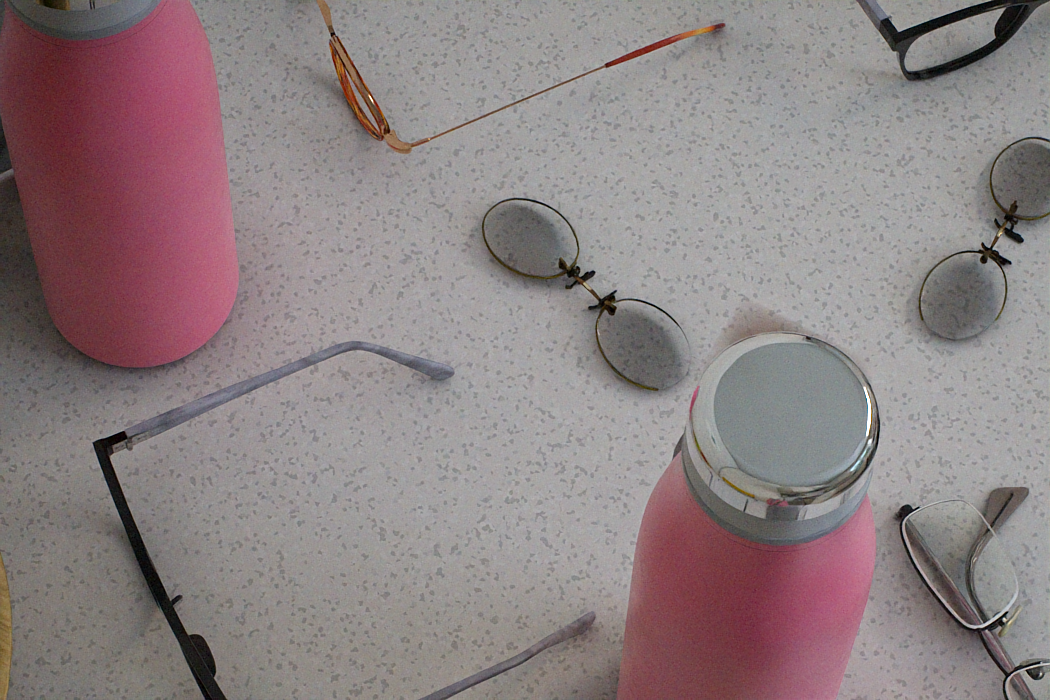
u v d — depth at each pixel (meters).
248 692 0.967
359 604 0.984
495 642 0.980
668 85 1.084
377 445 1.010
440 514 1.000
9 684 0.963
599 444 1.015
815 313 1.044
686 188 1.064
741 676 0.848
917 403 1.030
